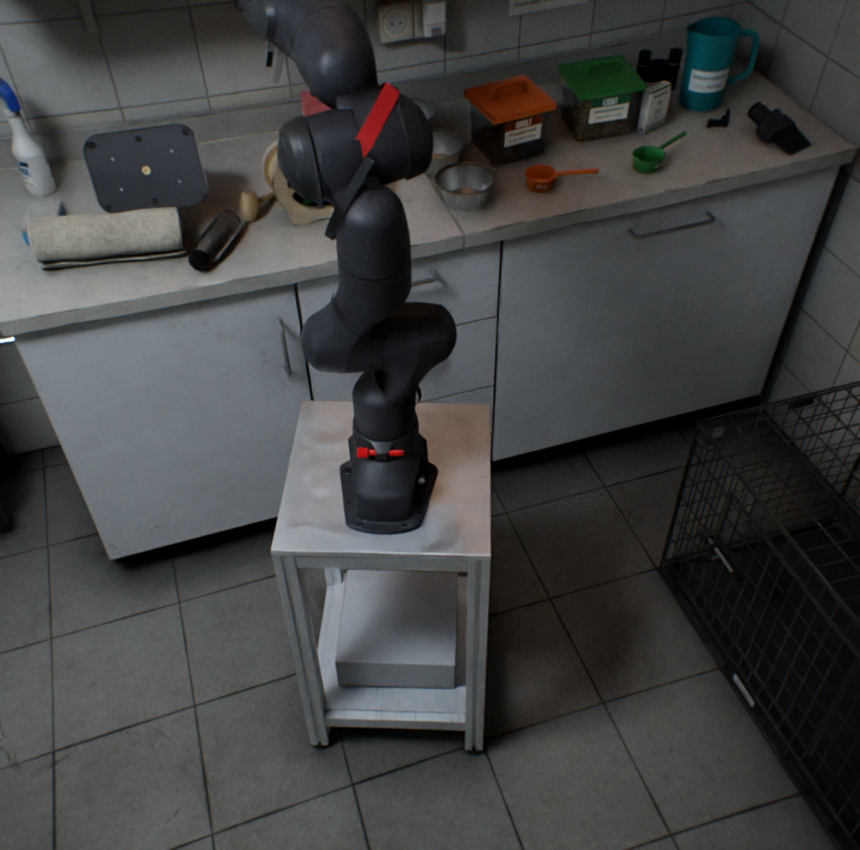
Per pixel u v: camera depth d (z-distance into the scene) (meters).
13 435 2.814
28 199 2.181
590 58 2.547
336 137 1.287
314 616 2.438
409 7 2.292
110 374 2.057
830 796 2.102
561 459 2.814
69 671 2.349
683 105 2.436
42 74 2.177
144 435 2.202
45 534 2.650
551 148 2.323
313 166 1.290
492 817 2.077
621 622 2.413
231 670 2.335
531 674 2.312
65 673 2.346
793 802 2.103
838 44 2.332
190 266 2.001
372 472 1.673
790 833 2.060
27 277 1.975
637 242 2.278
